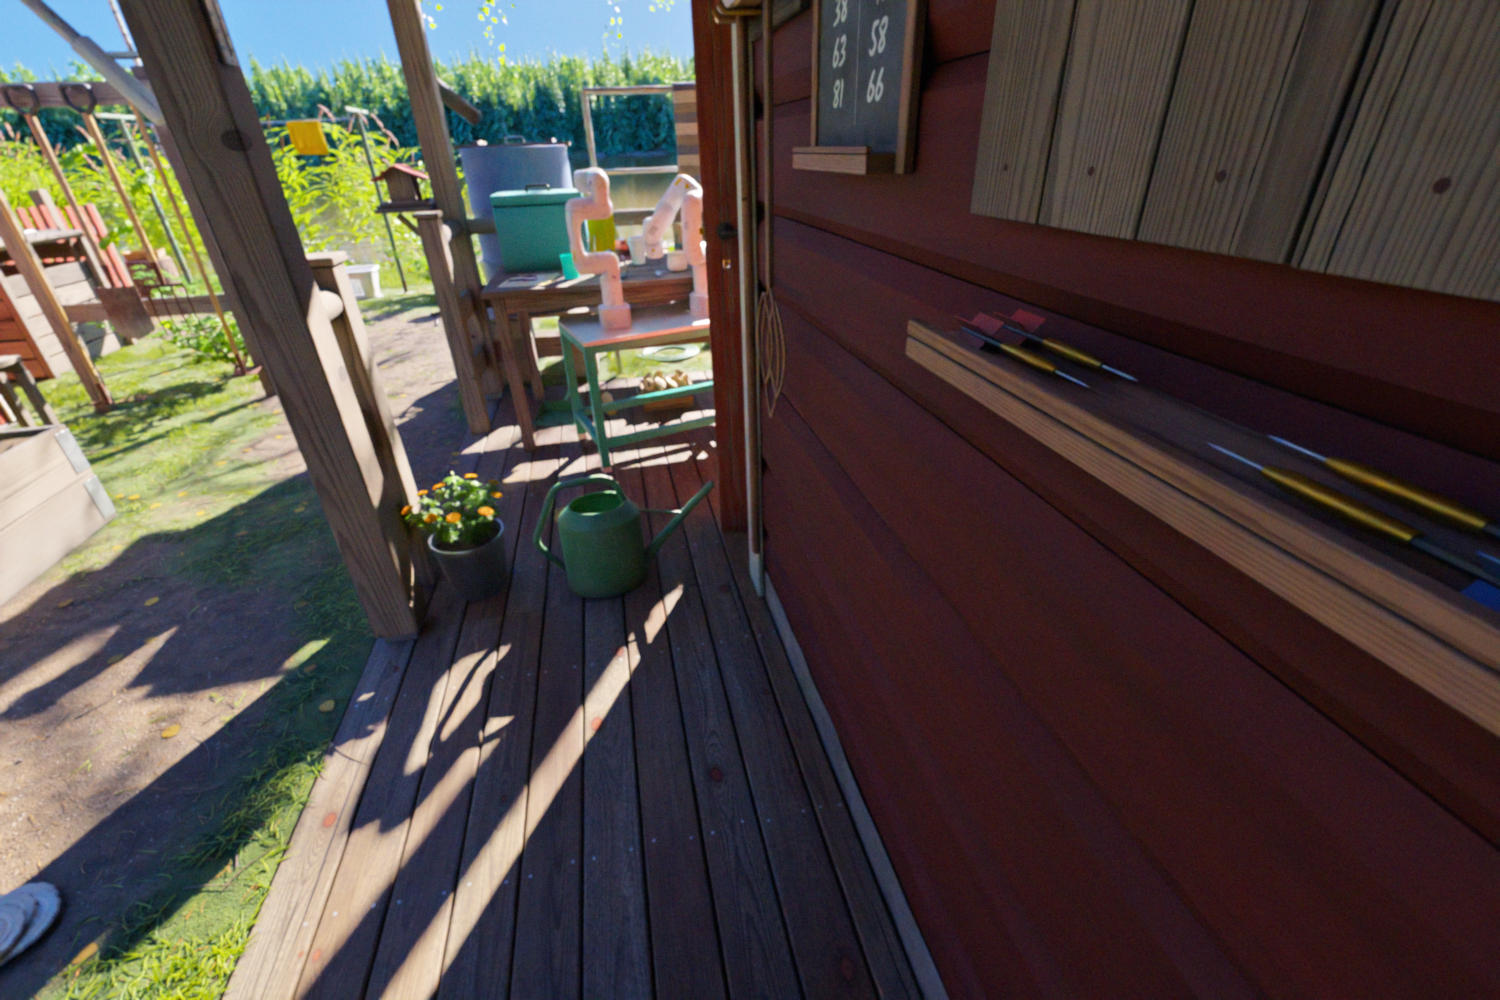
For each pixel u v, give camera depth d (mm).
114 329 3733
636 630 1885
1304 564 259
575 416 2923
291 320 1415
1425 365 294
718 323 1963
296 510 2599
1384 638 232
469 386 3126
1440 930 316
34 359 4301
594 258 2477
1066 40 454
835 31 873
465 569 1956
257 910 1211
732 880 1236
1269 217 332
